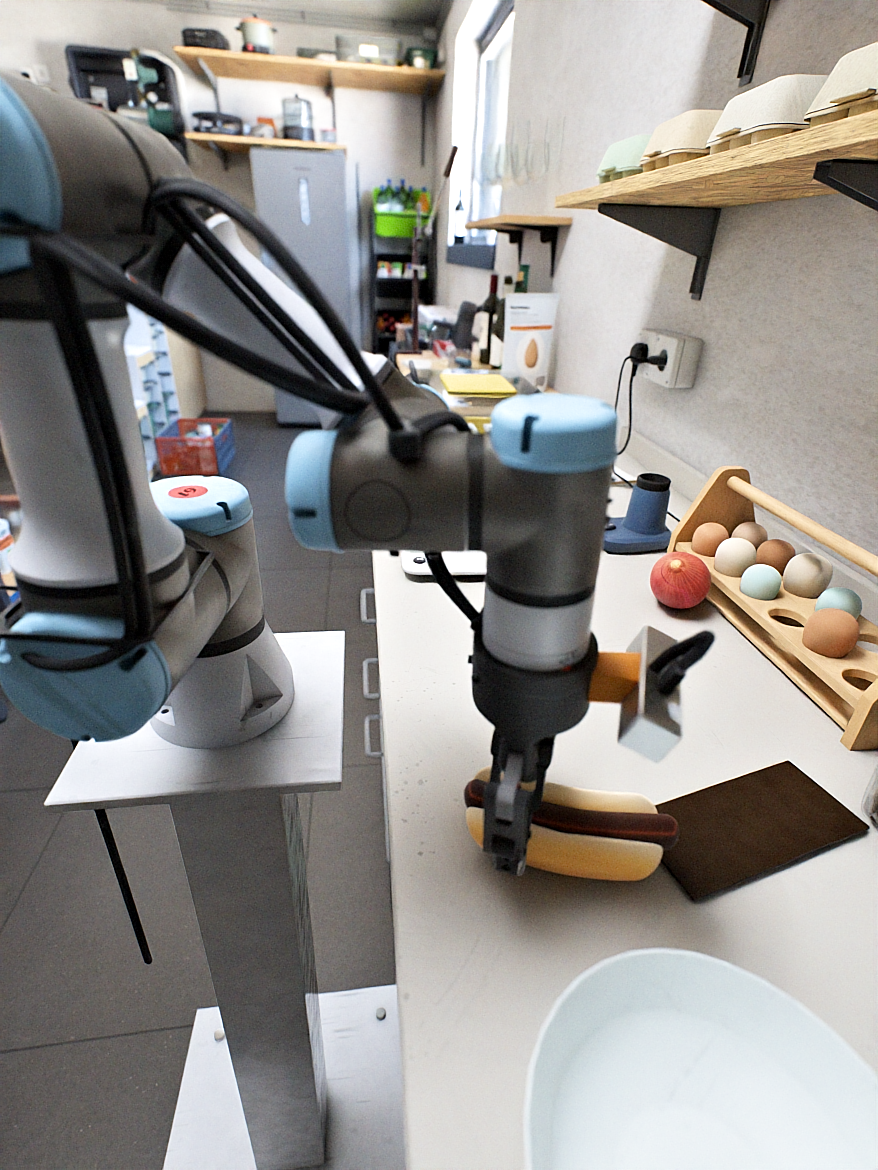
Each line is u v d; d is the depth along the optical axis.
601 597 0.780
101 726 0.354
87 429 0.264
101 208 0.277
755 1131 0.302
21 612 0.363
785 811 0.478
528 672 0.333
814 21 0.821
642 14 1.291
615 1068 0.315
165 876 1.372
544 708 0.340
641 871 0.396
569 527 0.292
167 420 4.146
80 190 0.262
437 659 0.648
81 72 4.025
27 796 1.555
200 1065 1.055
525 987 0.362
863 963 0.384
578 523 0.292
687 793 0.498
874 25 0.730
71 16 3.935
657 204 1.000
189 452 3.659
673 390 1.191
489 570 0.327
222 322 0.362
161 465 3.657
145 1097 1.026
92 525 0.320
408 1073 0.323
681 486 1.134
